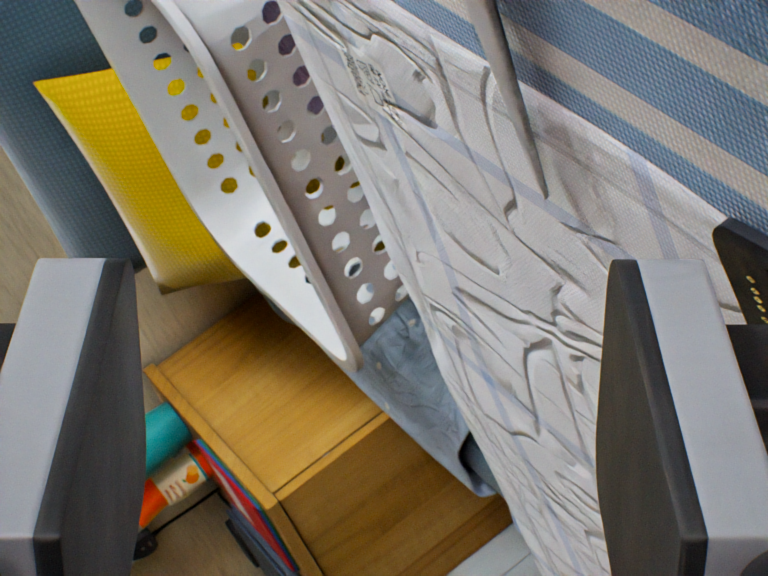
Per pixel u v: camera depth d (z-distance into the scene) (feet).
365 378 8.126
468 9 1.314
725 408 0.394
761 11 1.014
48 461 0.376
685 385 0.402
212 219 7.367
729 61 1.084
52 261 0.449
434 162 1.710
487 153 1.560
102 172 7.736
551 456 2.040
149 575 10.663
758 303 1.227
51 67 7.645
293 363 9.593
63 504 0.363
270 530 9.131
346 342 6.428
